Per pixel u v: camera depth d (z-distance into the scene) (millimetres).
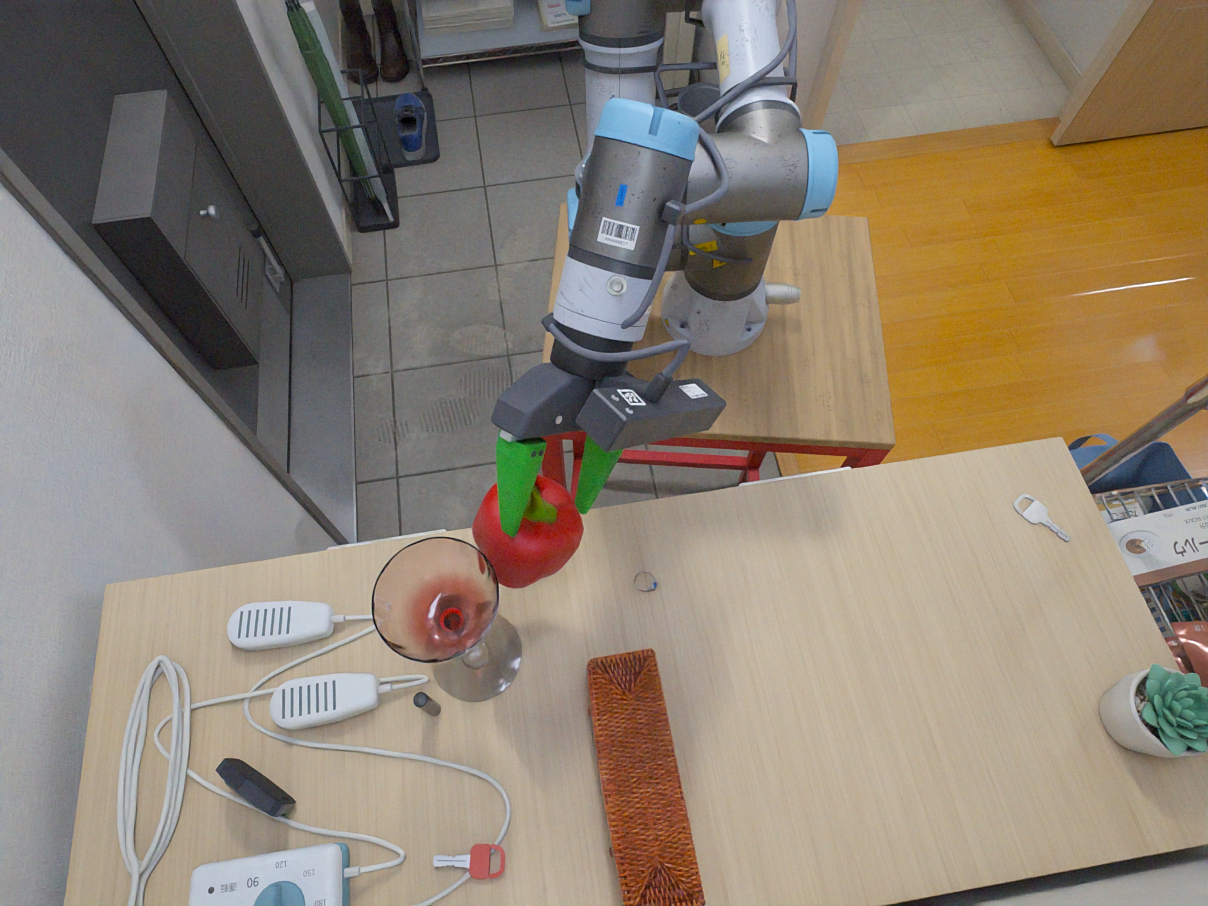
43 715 631
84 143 1111
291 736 635
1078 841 590
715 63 644
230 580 697
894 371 1895
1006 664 651
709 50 2234
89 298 791
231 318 1353
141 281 1215
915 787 609
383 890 583
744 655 658
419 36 2329
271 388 1753
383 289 2040
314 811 609
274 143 1663
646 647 663
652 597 683
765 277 950
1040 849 588
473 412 1863
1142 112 2156
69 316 751
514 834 599
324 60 1661
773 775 615
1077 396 1854
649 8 615
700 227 749
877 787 610
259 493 1179
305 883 550
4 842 569
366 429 1846
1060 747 621
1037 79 2369
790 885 580
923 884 579
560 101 2361
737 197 533
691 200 533
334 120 1805
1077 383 1870
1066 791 606
